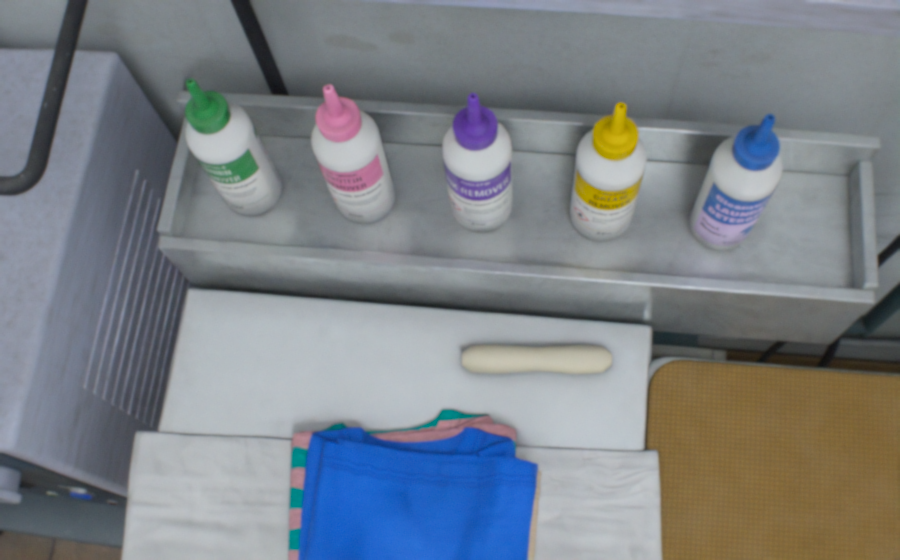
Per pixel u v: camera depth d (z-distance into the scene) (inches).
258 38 34.22
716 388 32.77
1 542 69.62
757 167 27.52
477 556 29.09
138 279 38.42
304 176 34.72
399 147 34.89
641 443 32.28
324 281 34.75
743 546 30.82
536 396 33.09
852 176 32.89
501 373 33.12
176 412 33.70
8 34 38.01
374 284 34.46
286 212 34.25
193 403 33.78
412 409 33.21
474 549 29.24
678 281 31.55
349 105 28.83
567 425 32.66
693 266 32.54
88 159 33.32
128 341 37.69
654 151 33.46
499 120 32.65
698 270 32.47
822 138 31.57
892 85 34.72
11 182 28.27
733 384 32.78
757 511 31.19
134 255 37.85
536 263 32.94
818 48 33.20
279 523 32.01
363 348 34.11
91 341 34.66
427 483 31.01
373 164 30.30
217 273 35.21
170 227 33.09
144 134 37.77
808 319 33.03
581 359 32.56
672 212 33.30
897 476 31.24
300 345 34.30
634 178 28.88
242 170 31.15
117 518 45.43
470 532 29.66
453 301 35.30
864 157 32.05
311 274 34.18
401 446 32.15
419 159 34.66
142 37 37.39
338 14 34.68
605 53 35.18
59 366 32.36
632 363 33.29
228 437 33.21
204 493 32.53
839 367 67.80
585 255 32.93
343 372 33.84
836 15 22.40
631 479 31.76
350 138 28.95
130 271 37.59
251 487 32.51
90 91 34.11
